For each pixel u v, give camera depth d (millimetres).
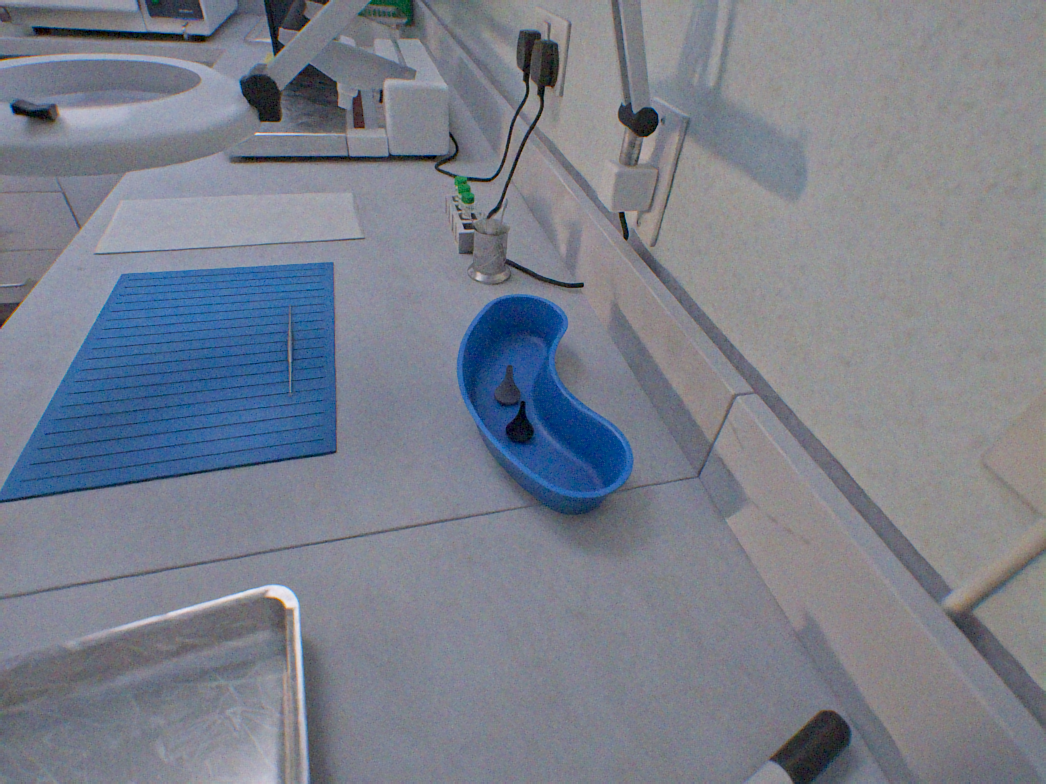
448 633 316
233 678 287
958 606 255
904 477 284
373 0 1946
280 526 360
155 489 374
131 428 410
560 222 678
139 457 390
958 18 237
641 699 297
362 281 607
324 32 352
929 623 251
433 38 1604
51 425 406
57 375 451
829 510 299
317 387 462
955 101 242
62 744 259
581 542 371
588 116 635
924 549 277
